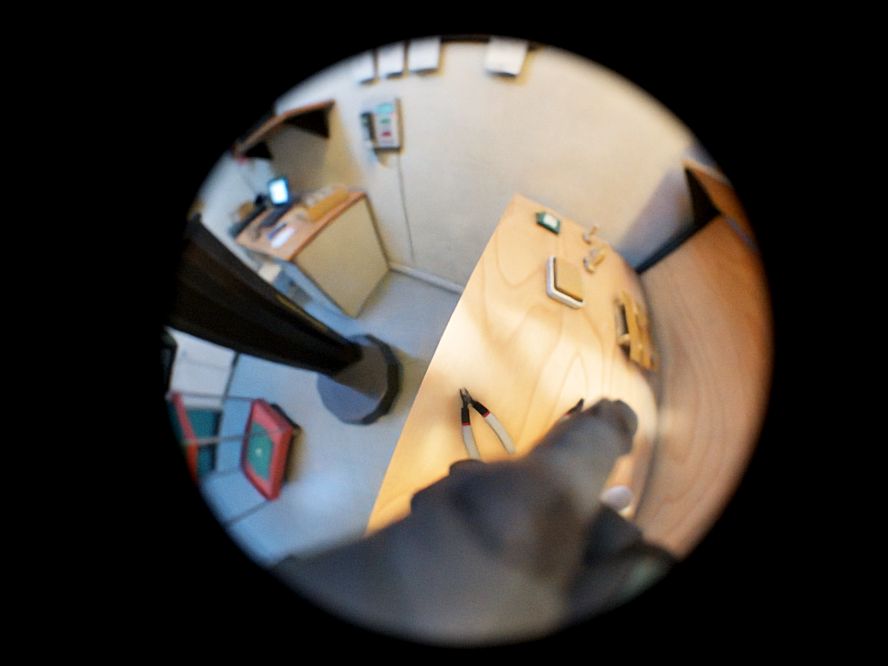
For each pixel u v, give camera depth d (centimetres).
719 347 12.9
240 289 15.0
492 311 27.6
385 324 115.1
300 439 75.5
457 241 85.5
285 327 31.9
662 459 19.5
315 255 56.0
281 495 51.5
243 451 41.4
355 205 62.0
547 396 24.3
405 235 91.1
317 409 86.5
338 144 33.0
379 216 79.3
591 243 42.6
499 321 27.1
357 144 35.1
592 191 35.8
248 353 24.6
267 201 45.2
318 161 39.5
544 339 27.5
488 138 32.0
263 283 22.2
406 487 17.0
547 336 27.8
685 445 15.2
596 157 24.4
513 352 25.8
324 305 102.5
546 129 23.3
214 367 46.6
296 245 44.3
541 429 22.4
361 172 50.4
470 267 102.6
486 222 68.4
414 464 18.4
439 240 88.6
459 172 47.7
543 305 29.9
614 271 41.8
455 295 131.7
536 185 43.8
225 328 14.9
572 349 27.9
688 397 19.4
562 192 42.0
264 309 23.0
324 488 67.3
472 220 69.7
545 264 34.3
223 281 10.4
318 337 46.9
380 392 76.9
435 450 19.5
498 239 34.4
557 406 24.0
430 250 98.7
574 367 26.8
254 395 72.8
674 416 21.7
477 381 23.5
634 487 19.6
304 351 45.1
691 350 21.7
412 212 73.1
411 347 113.0
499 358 25.1
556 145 27.1
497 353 25.3
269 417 57.5
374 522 13.8
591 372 27.1
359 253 86.6
